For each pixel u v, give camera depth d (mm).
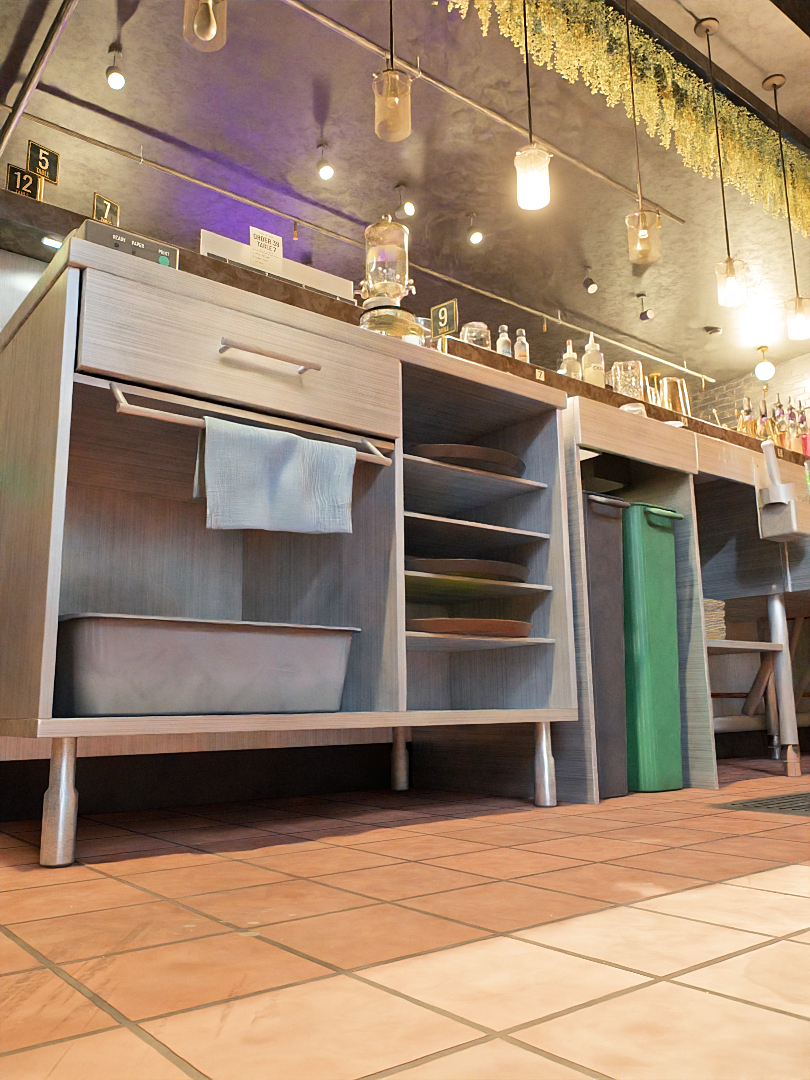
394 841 1163
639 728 1759
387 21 4348
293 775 1784
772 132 4533
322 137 5225
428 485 1627
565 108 5003
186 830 1299
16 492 1185
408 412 1672
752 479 2057
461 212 6042
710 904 774
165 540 1677
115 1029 492
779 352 8554
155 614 1640
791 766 2054
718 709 2769
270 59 4591
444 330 1624
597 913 747
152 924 732
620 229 6290
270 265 1847
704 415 9455
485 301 7380
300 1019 504
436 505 1790
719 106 4292
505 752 1741
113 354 1099
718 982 559
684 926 700
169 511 1692
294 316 1294
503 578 1515
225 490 1112
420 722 1333
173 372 1148
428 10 4283
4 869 999
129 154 5196
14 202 1493
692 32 4059
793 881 867
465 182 5696
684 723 1860
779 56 4219
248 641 1228
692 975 574
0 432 1305
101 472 1497
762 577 2141
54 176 1625
